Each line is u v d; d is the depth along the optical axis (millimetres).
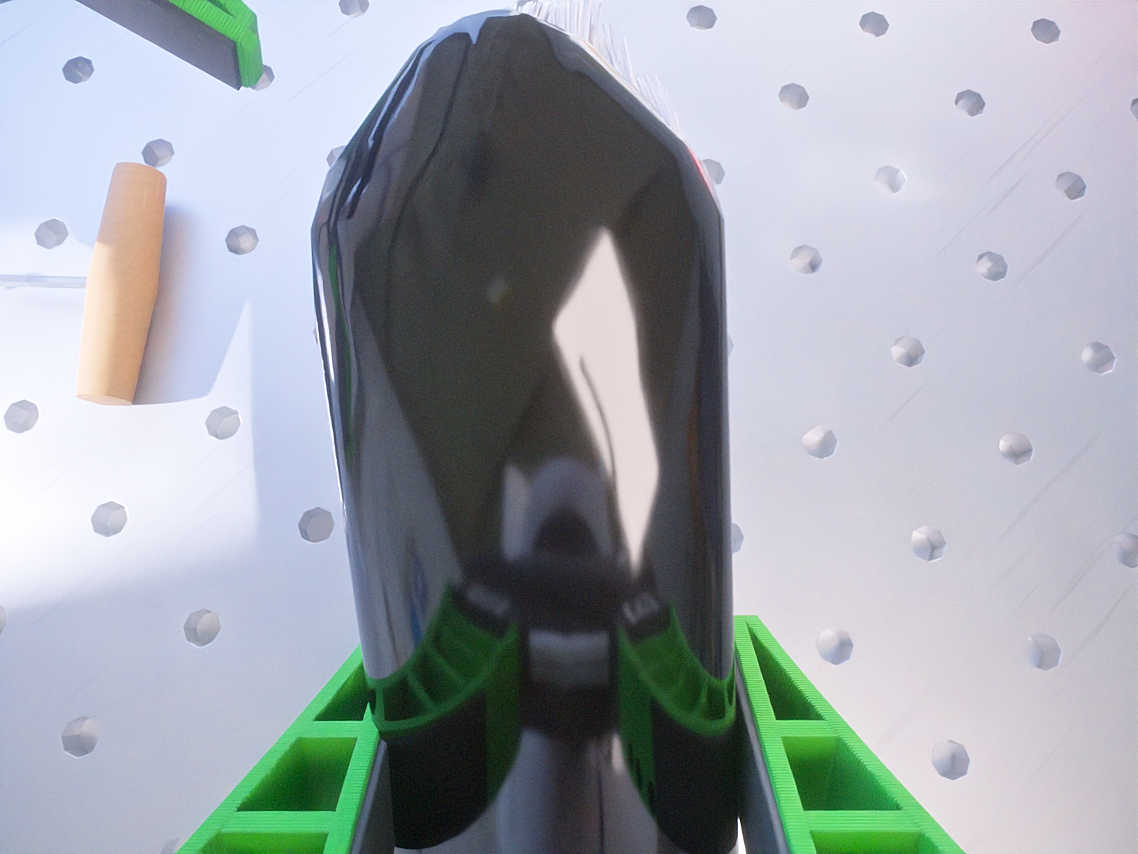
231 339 327
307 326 329
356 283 85
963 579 310
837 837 86
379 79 356
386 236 83
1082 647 305
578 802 92
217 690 295
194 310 329
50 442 315
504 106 80
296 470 315
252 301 331
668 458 85
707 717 93
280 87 354
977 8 371
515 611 88
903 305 336
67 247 335
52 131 347
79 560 305
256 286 332
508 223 81
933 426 324
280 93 354
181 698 294
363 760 94
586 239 81
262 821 87
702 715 92
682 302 83
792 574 309
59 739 290
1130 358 333
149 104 351
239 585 304
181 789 287
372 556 91
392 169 82
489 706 91
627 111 81
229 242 341
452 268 82
